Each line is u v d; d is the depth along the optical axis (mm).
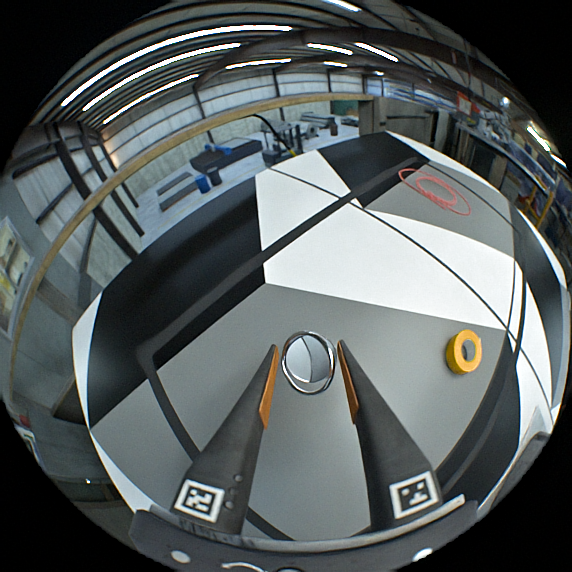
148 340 298
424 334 240
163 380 256
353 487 143
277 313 295
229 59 4346
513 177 1175
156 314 325
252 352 268
